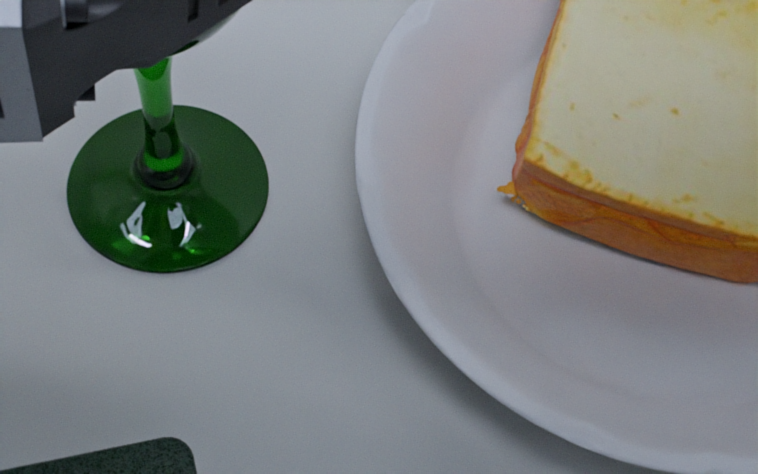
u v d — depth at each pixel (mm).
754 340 477
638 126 470
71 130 515
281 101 526
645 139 468
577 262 490
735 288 488
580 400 441
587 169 460
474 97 517
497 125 519
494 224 497
